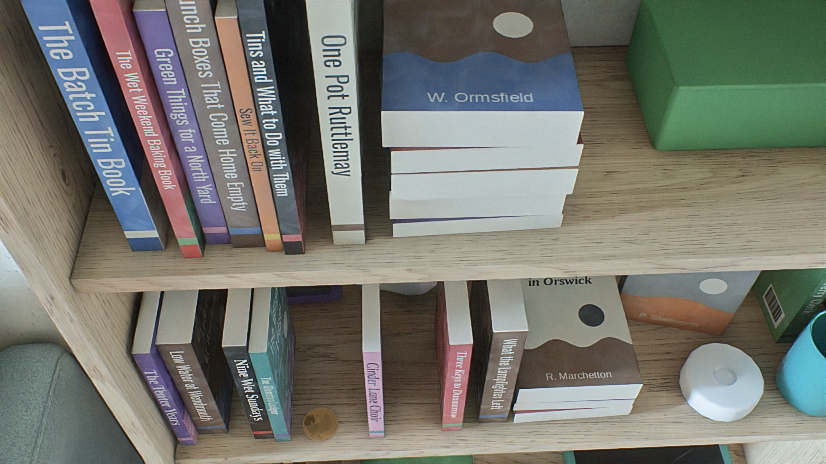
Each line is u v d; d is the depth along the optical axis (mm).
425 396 878
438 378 880
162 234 582
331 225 574
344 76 464
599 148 657
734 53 619
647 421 861
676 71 605
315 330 930
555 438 848
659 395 881
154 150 494
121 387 676
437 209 580
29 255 521
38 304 1086
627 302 917
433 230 593
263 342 700
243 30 426
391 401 874
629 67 710
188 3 420
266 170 518
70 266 575
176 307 722
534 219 593
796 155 653
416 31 548
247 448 839
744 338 928
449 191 552
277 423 808
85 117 480
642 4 670
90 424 1151
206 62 452
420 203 573
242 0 411
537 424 858
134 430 735
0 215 488
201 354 738
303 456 837
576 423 859
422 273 584
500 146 522
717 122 630
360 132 541
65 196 570
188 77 460
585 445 850
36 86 527
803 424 860
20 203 499
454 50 536
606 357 832
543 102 504
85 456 1125
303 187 591
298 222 556
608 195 625
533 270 588
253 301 727
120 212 551
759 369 870
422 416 863
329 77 464
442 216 586
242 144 505
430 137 515
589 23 723
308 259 583
